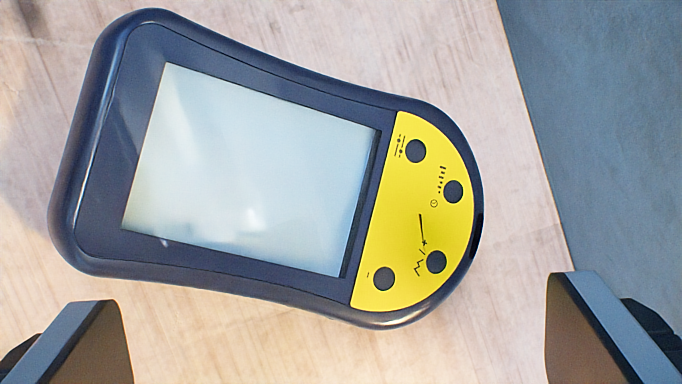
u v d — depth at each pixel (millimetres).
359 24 192
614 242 203
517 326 216
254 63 160
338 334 192
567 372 103
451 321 206
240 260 160
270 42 182
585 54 185
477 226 192
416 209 177
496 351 213
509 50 212
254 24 180
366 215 172
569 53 190
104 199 148
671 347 92
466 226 183
